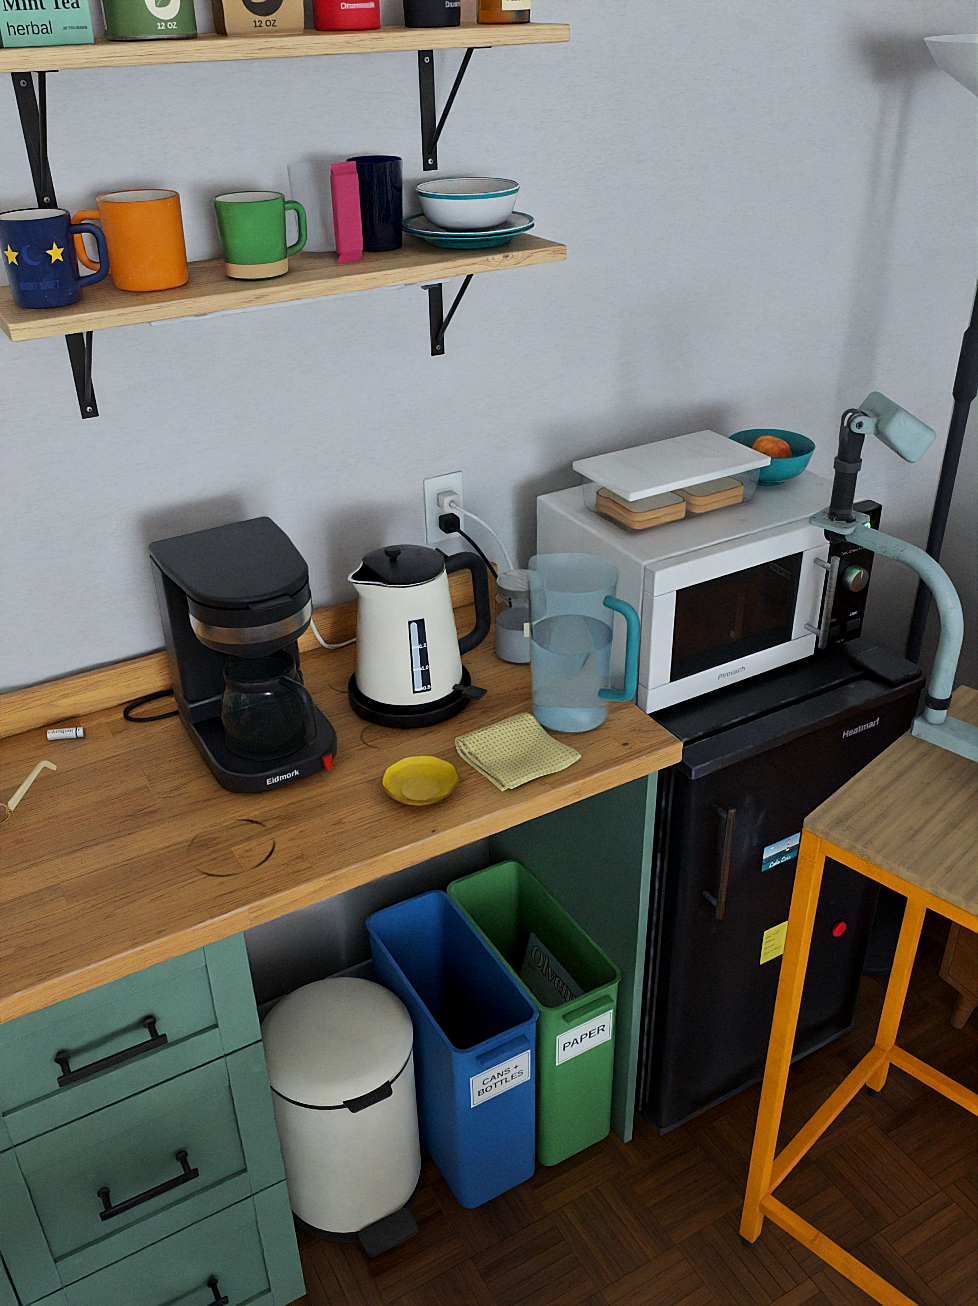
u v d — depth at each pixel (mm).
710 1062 2005
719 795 1677
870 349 2186
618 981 1856
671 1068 1948
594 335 1855
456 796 1474
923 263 2156
